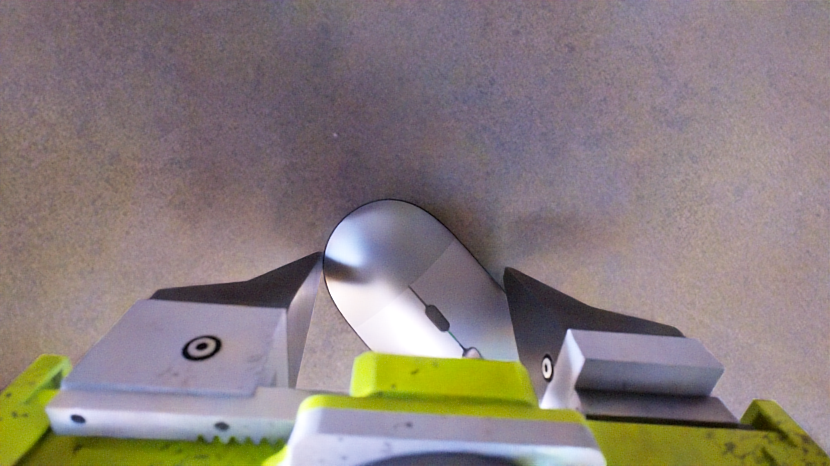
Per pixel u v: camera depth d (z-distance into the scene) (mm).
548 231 185
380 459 70
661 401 108
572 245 185
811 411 192
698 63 194
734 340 190
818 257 195
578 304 136
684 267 189
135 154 171
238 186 174
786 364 192
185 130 173
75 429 82
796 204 195
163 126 172
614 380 108
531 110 186
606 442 96
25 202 166
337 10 180
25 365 164
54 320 166
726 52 195
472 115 184
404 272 153
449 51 184
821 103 198
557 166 186
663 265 189
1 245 165
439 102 183
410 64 182
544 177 185
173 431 83
